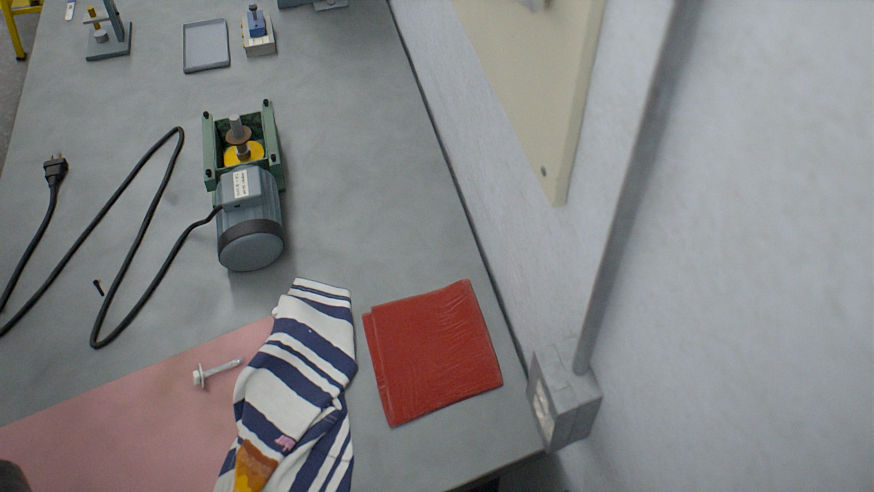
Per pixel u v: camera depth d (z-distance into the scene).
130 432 0.883
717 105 0.442
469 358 0.983
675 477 0.594
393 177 1.234
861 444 0.369
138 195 1.164
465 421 0.926
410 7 1.412
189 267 1.069
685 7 0.423
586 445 0.809
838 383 0.378
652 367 0.601
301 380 0.941
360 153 1.271
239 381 0.915
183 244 1.099
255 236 1.023
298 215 1.157
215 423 0.899
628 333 0.638
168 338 0.982
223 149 1.245
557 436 0.749
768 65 0.389
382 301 1.049
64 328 0.981
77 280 1.039
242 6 1.581
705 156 0.466
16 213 1.119
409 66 1.466
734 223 0.447
